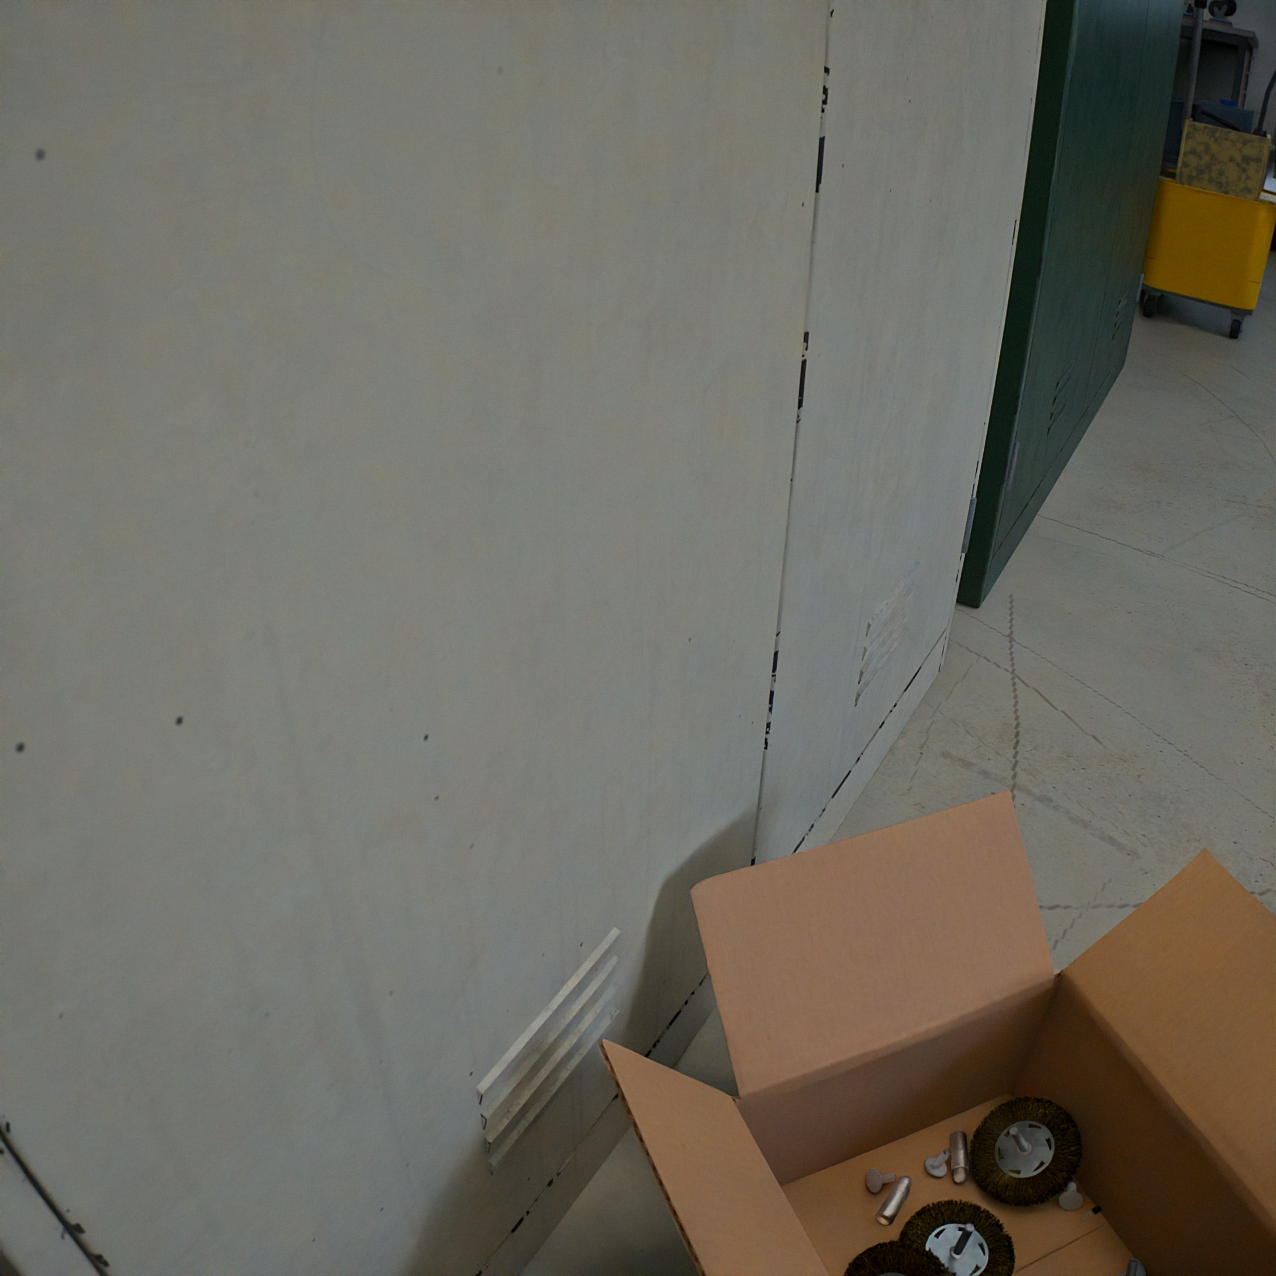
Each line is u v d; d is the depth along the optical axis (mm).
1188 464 1718
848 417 637
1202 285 2433
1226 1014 564
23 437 196
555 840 464
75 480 211
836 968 597
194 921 281
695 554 502
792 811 792
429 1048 419
